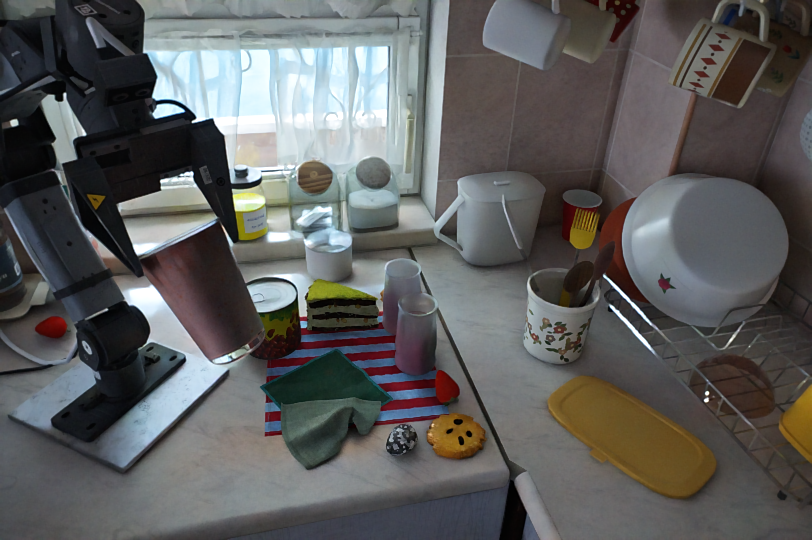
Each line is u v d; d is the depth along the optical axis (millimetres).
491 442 901
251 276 1229
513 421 935
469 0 1127
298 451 874
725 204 1055
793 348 1098
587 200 1376
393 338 1084
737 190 1062
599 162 1374
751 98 1109
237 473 844
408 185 1412
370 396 966
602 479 855
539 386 999
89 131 588
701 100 1088
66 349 1039
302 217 1291
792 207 1143
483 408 965
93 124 583
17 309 1118
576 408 953
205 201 1324
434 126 1287
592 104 1294
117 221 542
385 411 943
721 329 1135
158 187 618
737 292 1023
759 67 711
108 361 856
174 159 604
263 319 982
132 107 558
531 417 943
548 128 1300
